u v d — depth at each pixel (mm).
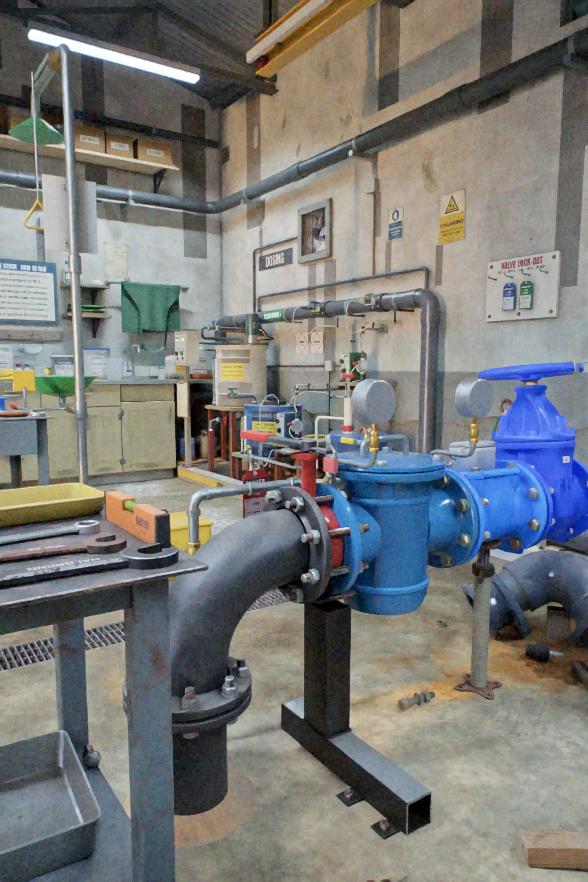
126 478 5517
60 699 1250
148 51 4773
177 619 1342
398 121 3956
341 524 1507
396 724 1767
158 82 5841
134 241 5876
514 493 1887
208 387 6452
